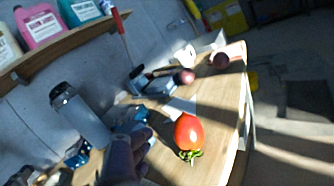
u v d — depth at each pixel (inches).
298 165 16.83
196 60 23.20
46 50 15.21
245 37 102.00
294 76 35.91
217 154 6.58
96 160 13.25
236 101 9.09
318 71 27.37
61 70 21.78
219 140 7.32
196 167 6.68
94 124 13.17
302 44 43.20
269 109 35.46
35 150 16.57
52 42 14.95
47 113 19.22
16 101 15.59
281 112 30.97
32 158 15.86
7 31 11.40
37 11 14.24
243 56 13.99
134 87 23.26
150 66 37.73
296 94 30.24
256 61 62.61
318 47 33.04
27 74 16.19
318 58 30.18
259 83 48.48
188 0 56.68
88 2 20.47
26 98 16.90
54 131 19.59
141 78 24.54
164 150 9.46
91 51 26.36
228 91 10.71
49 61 19.55
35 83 18.24
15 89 15.64
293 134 23.12
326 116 17.31
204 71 17.26
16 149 14.26
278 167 20.45
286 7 75.93
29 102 17.20
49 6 15.66
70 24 19.82
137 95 23.91
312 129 19.26
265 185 19.53
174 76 18.70
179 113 12.53
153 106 17.38
